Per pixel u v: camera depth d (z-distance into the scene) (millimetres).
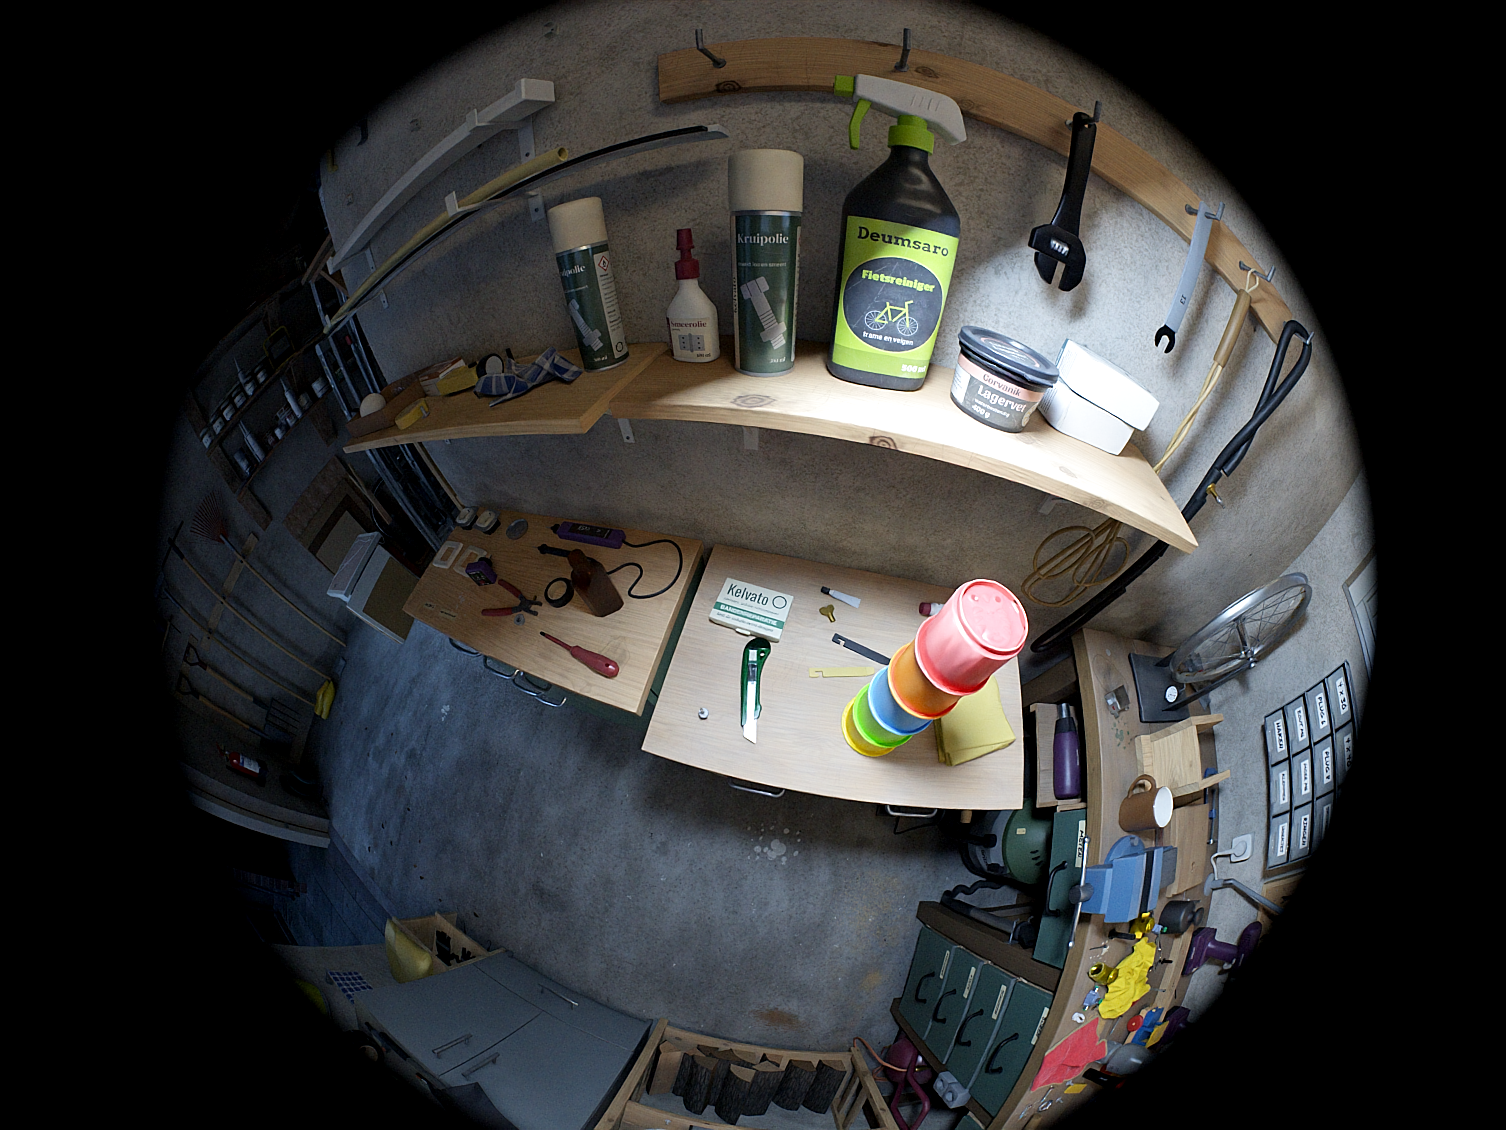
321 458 1048
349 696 1223
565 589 622
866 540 606
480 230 226
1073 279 161
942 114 76
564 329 372
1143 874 199
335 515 1245
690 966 797
